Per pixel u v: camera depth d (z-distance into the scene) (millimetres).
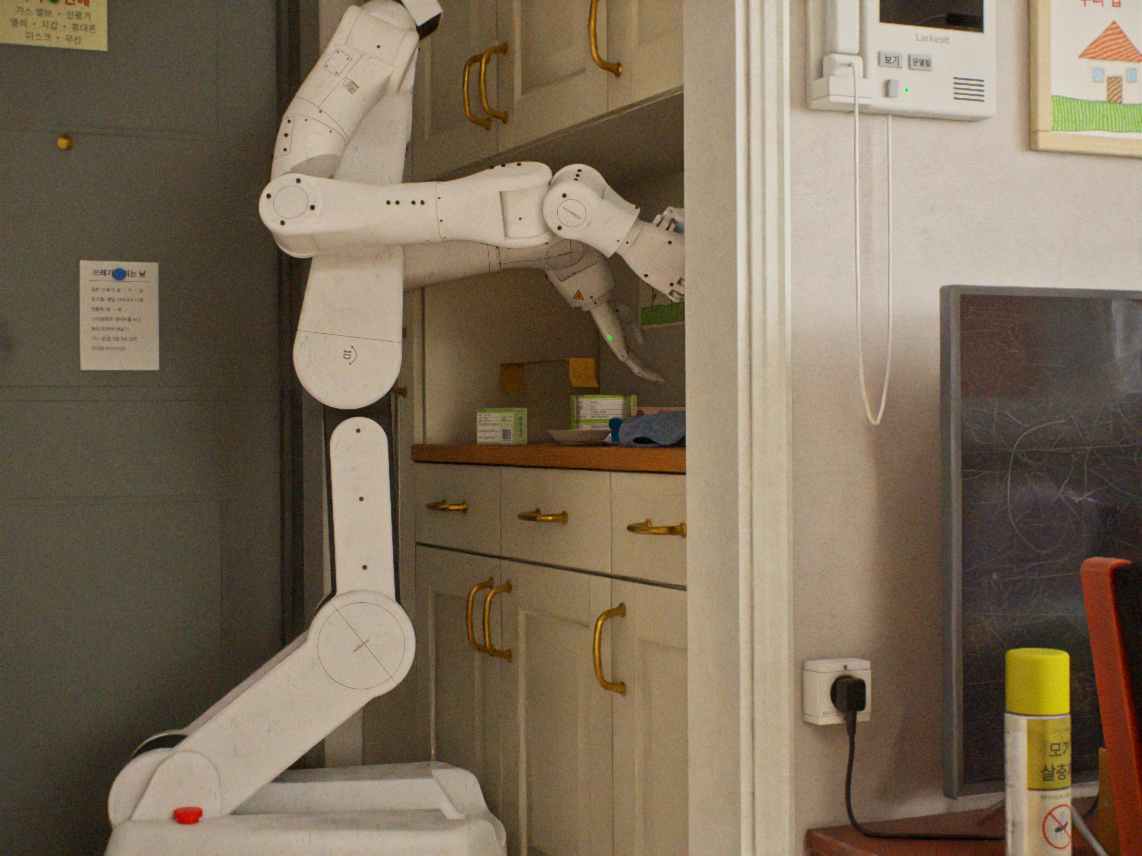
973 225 2199
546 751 2740
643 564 2435
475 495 2999
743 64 2061
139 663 3489
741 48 2060
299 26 3505
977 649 1952
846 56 2071
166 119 3512
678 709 2348
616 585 2511
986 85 2163
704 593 2133
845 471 2122
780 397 2064
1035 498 1985
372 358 2590
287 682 2576
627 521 2478
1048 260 2246
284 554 3576
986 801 2206
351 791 2795
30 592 3404
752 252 2059
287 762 2576
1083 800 2235
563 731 2682
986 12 2163
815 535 2104
